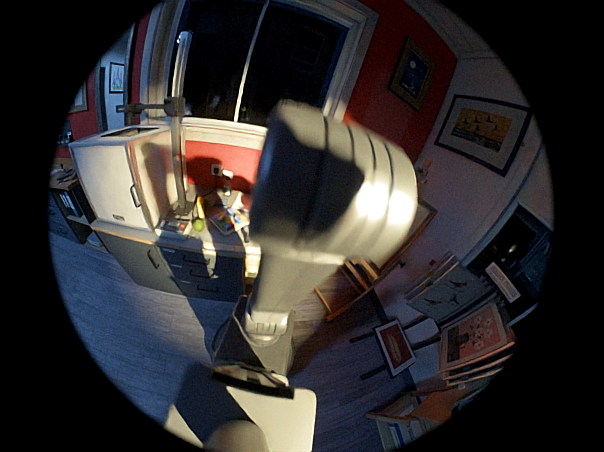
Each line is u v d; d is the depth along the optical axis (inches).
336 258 4.50
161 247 22.20
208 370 3.32
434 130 37.71
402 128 38.18
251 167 39.82
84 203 19.50
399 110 34.46
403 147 42.43
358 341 41.88
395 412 17.12
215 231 28.16
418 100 31.47
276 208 2.36
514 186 14.90
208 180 39.37
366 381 29.54
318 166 2.28
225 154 36.06
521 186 14.09
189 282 30.60
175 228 22.92
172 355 22.74
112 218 17.50
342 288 60.92
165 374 17.75
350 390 27.03
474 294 18.73
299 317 46.02
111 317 19.62
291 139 2.17
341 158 2.36
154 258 23.72
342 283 63.22
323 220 2.57
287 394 5.64
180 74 14.15
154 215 22.11
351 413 20.68
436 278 24.90
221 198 37.69
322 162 2.45
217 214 31.64
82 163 9.74
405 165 2.86
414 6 12.38
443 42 18.40
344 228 2.72
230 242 27.30
